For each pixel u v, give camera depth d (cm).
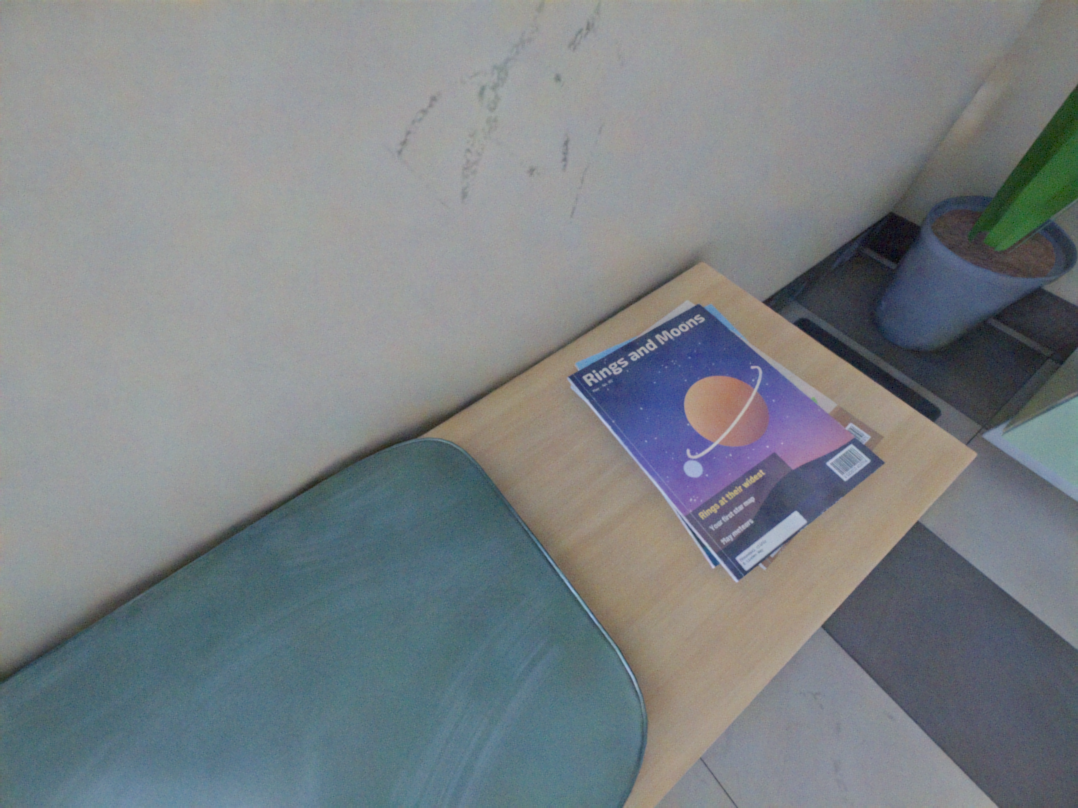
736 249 70.8
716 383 49.9
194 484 36.4
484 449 48.5
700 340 53.2
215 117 21.6
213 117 21.5
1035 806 62.3
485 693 33.4
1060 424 74.2
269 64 21.5
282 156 24.4
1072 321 97.0
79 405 26.8
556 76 31.1
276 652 35.3
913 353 103.8
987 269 84.0
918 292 93.4
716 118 45.1
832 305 112.5
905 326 100.1
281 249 27.8
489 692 33.4
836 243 103.7
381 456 45.0
